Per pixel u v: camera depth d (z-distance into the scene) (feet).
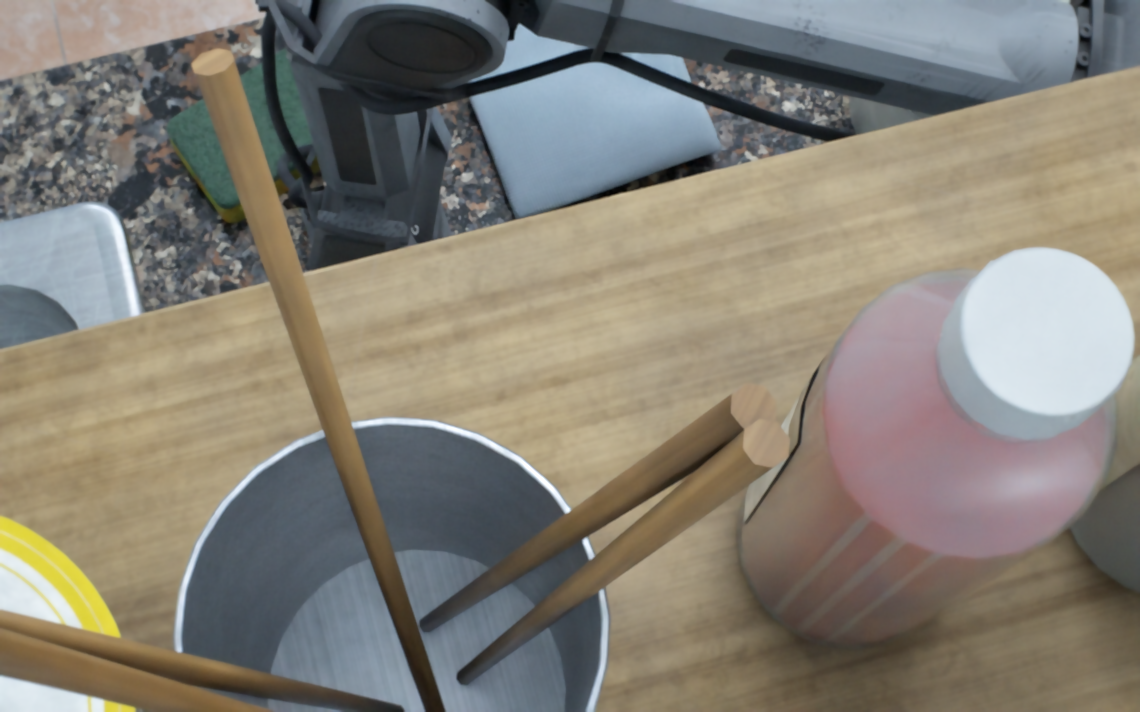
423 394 1.663
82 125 3.640
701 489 0.919
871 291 1.711
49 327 3.698
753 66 2.328
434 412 1.659
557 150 3.597
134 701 1.021
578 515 1.109
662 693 1.601
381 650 1.580
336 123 2.690
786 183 1.736
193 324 1.670
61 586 1.257
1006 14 2.338
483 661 1.457
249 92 3.563
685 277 1.705
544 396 1.668
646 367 1.680
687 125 3.593
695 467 0.943
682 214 1.722
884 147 1.750
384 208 2.992
